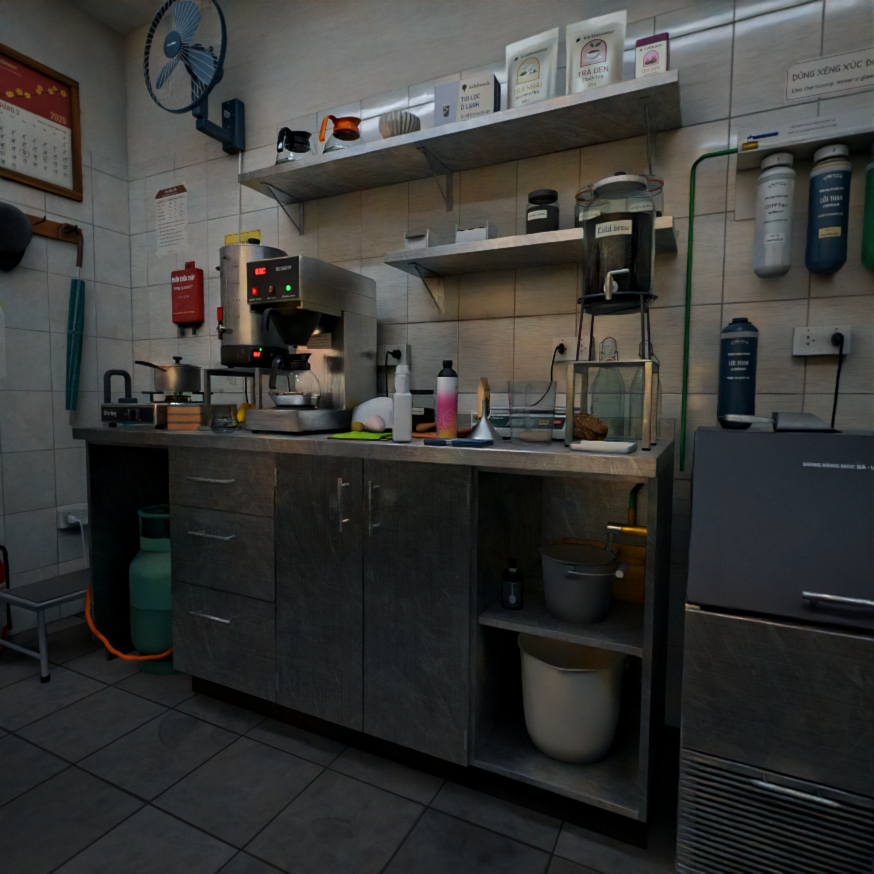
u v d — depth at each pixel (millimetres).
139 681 1928
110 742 1590
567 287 1750
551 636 1251
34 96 2282
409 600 1379
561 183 1741
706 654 1029
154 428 1938
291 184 2022
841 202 1343
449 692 1342
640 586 1415
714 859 1042
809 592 933
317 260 1664
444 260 1715
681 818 1069
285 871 1161
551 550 1412
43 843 1228
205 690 1838
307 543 1517
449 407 1410
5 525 2251
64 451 2447
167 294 2586
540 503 1799
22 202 2264
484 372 1892
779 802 988
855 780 935
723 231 1548
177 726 1666
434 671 1357
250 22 2272
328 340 1832
